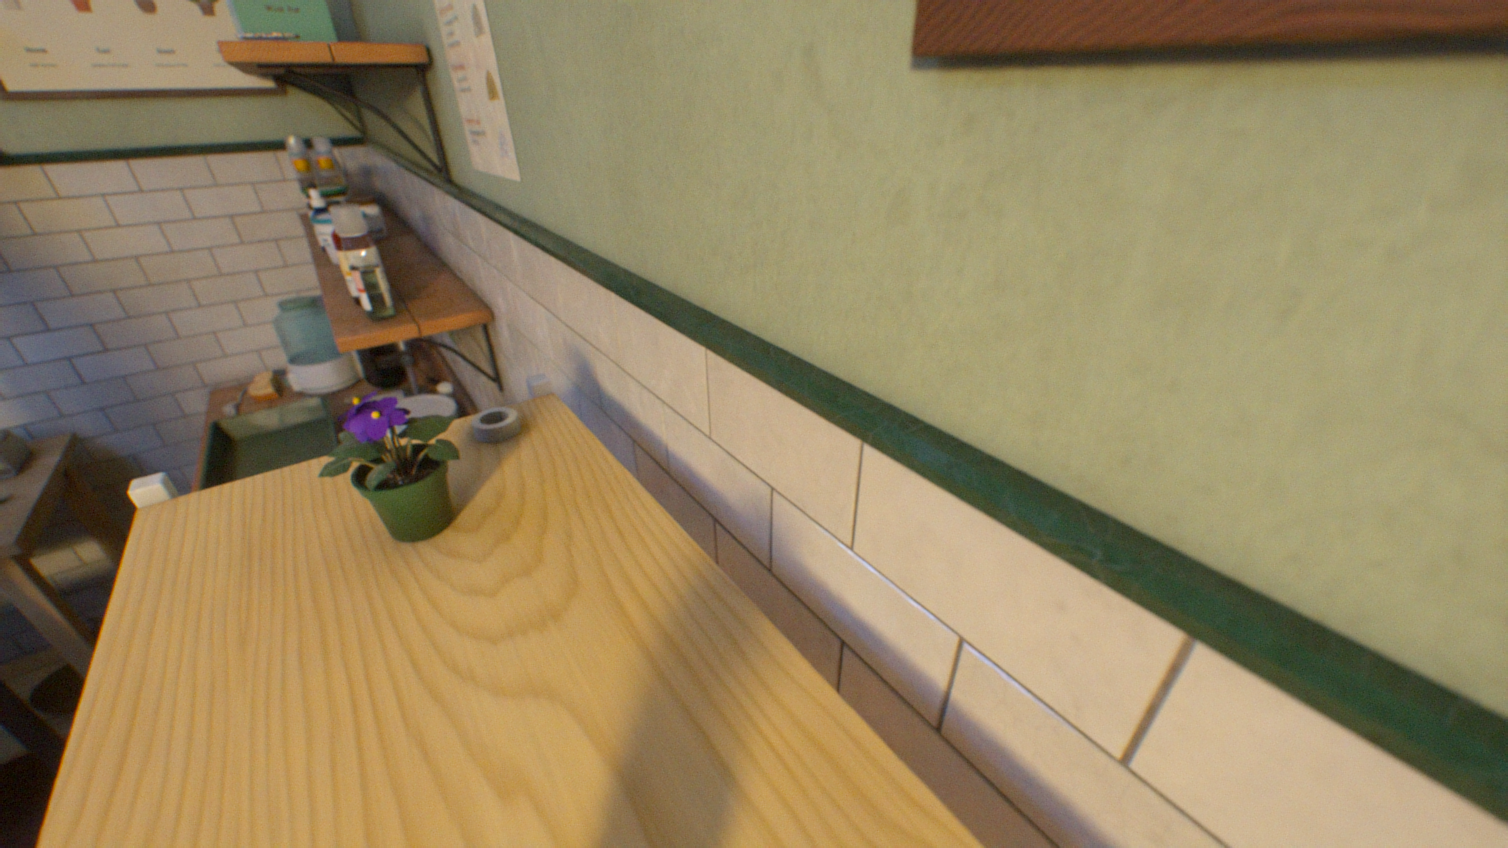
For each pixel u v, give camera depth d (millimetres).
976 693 289
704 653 285
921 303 247
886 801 226
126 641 295
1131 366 186
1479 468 133
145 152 1485
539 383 515
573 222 549
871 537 319
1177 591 185
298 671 279
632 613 307
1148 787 227
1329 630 164
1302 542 164
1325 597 164
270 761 242
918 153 226
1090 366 197
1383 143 129
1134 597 195
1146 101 162
